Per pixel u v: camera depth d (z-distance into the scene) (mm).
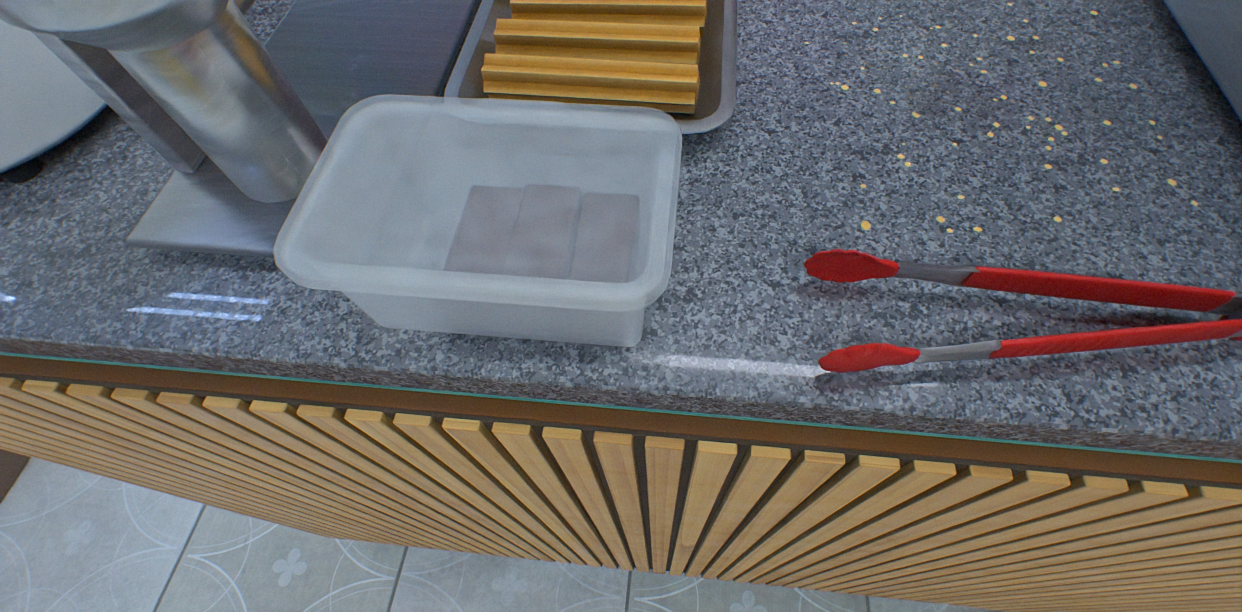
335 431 344
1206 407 276
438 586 1095
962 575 626
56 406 360
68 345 315
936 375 288
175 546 1144
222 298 322
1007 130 377
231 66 275
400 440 347
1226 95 368
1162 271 317
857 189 353
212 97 277
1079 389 282
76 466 579
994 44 424
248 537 1150
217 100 279
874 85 403
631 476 369
